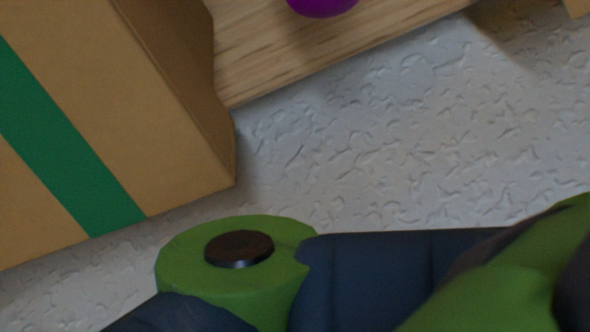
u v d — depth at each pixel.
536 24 0.322
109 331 0.090
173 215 0.347
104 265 0.348
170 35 0.264
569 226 0.052
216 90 0.328
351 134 0.331
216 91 0.329
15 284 0.362
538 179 0.291
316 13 0.237
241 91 0.329
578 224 0.051
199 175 0.272
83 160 0.266
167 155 0.267
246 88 0.328
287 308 0.094
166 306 0.092
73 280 0.351
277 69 0.324
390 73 0.338
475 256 0.059
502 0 0.334
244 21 0.312
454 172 0.305
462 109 0.316
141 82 0.251
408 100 0.328
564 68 0.308
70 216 0.279
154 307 0.092
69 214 0.279
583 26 0.313
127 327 0.090
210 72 0.294
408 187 0.309
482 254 0.058
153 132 0.262
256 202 0.333
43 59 0.245
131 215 0.280
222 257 0.097
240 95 0.330
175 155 0.267
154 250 0.342
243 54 0.320
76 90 0.252
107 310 0.336
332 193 0.321
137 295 0.334
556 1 0.323
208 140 0.268
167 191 0.275
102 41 0.243
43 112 0.255
